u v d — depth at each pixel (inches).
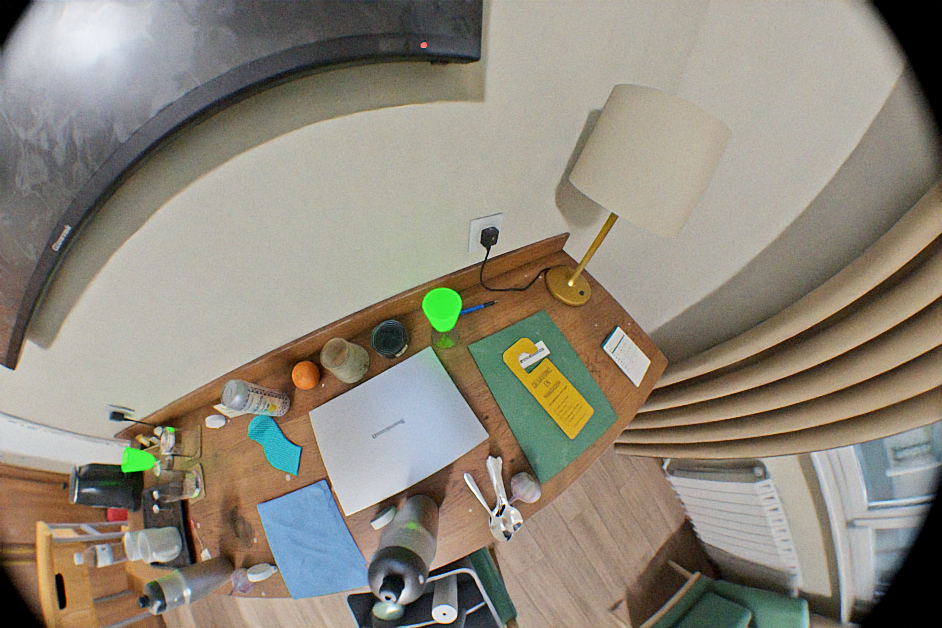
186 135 2.23
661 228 7.37
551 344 15.77
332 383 14.14
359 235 10.35
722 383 10.41
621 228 24.68
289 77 2.53
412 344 16.32
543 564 18.41
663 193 6.14
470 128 8.09
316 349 15.14
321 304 12.66
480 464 10.95
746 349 7.85
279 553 5.45
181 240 4.32
